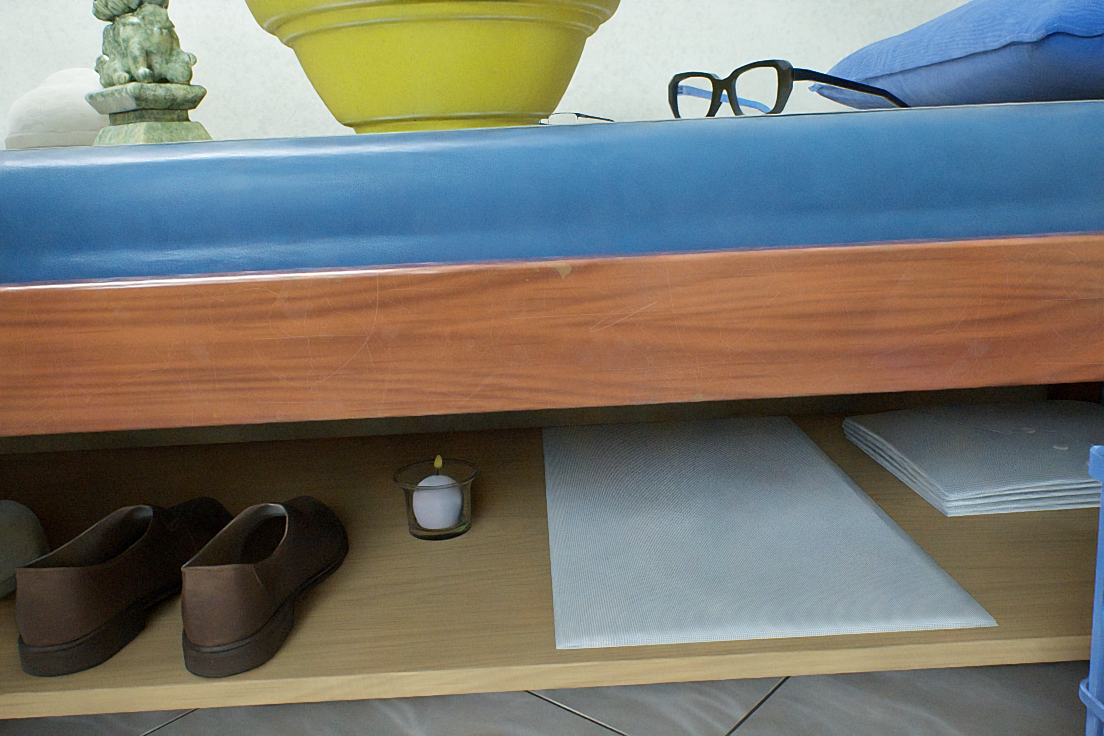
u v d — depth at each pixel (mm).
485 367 550
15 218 561
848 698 818
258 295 537
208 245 569
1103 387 1285
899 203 572
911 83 860
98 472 1138
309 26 635
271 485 1062
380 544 884
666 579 774
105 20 677
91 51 1183
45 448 1297
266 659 679
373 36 623
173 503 1019
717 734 776
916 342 553
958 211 575
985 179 570
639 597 743
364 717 823
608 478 1022
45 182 559
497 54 637
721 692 836
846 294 545
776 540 841
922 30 853
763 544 834
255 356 545
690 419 1227
